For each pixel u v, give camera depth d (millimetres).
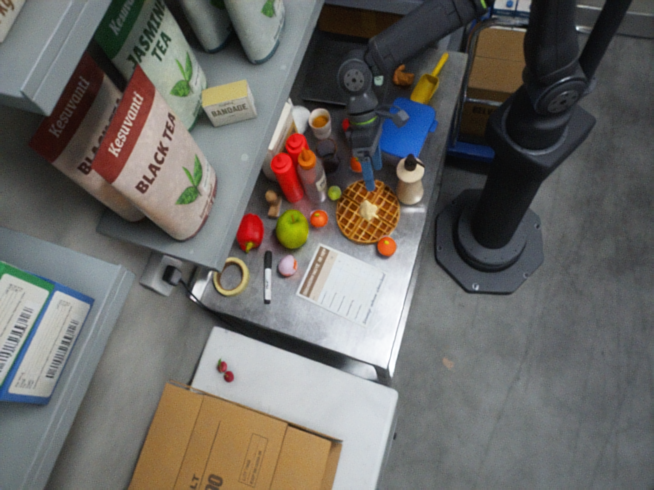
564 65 990
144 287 1044
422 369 1920
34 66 384
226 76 909
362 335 1153
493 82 1775
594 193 2043
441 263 2008
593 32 1123
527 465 1746
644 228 1959
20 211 703
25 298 442
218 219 807
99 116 673
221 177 835
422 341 1957
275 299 1221
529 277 1971
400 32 866
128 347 1038
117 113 598
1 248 578
